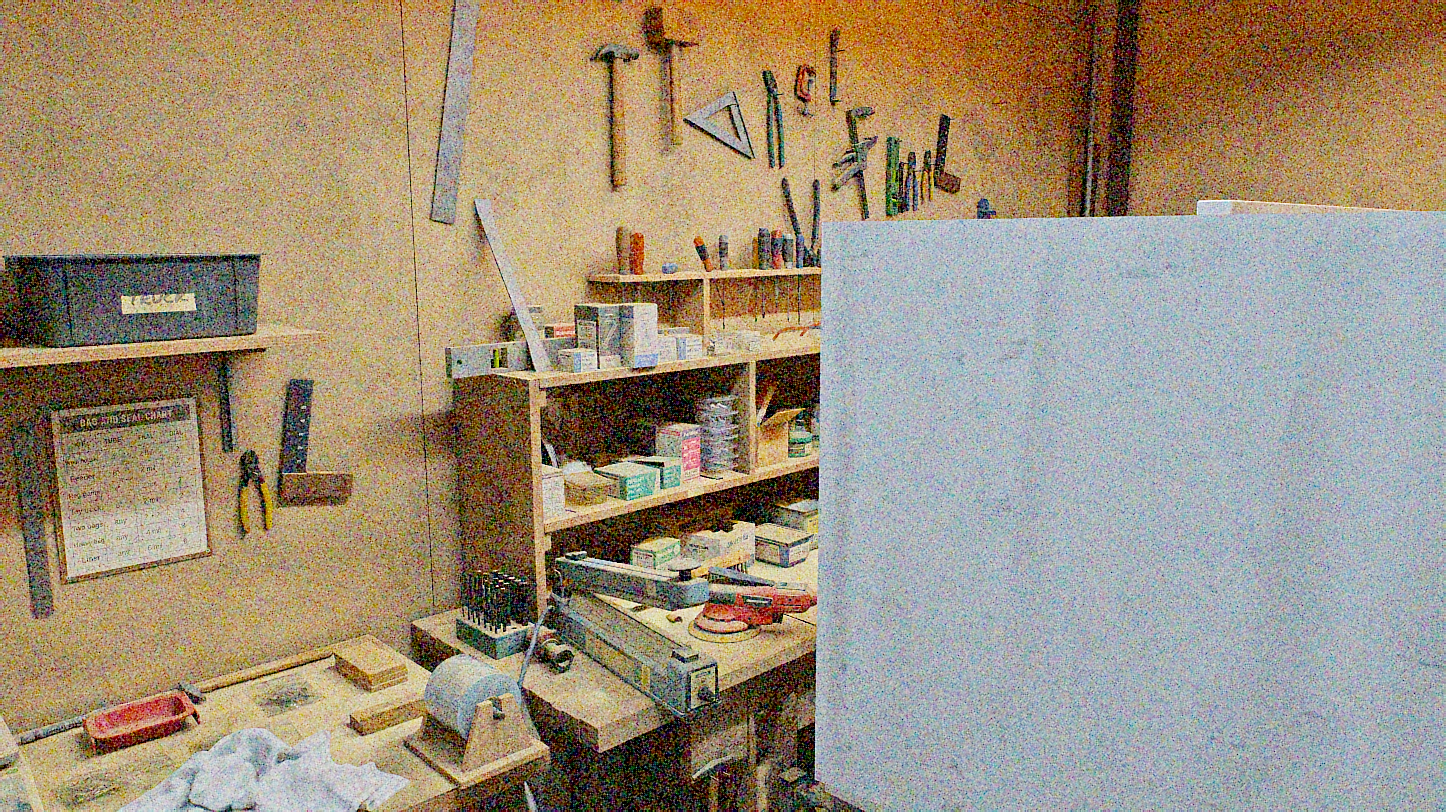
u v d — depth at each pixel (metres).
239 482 1.831
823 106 2.811
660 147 2.424
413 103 1.979
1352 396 1.007
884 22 2.955
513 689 1.548
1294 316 1.032
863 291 1.425
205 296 1.538
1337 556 1.036
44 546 1.625
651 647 1.754
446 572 2.149
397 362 2.017
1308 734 1.078
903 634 1.446
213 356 1.775
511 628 1.941
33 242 1.572
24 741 1.588
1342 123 3.241
